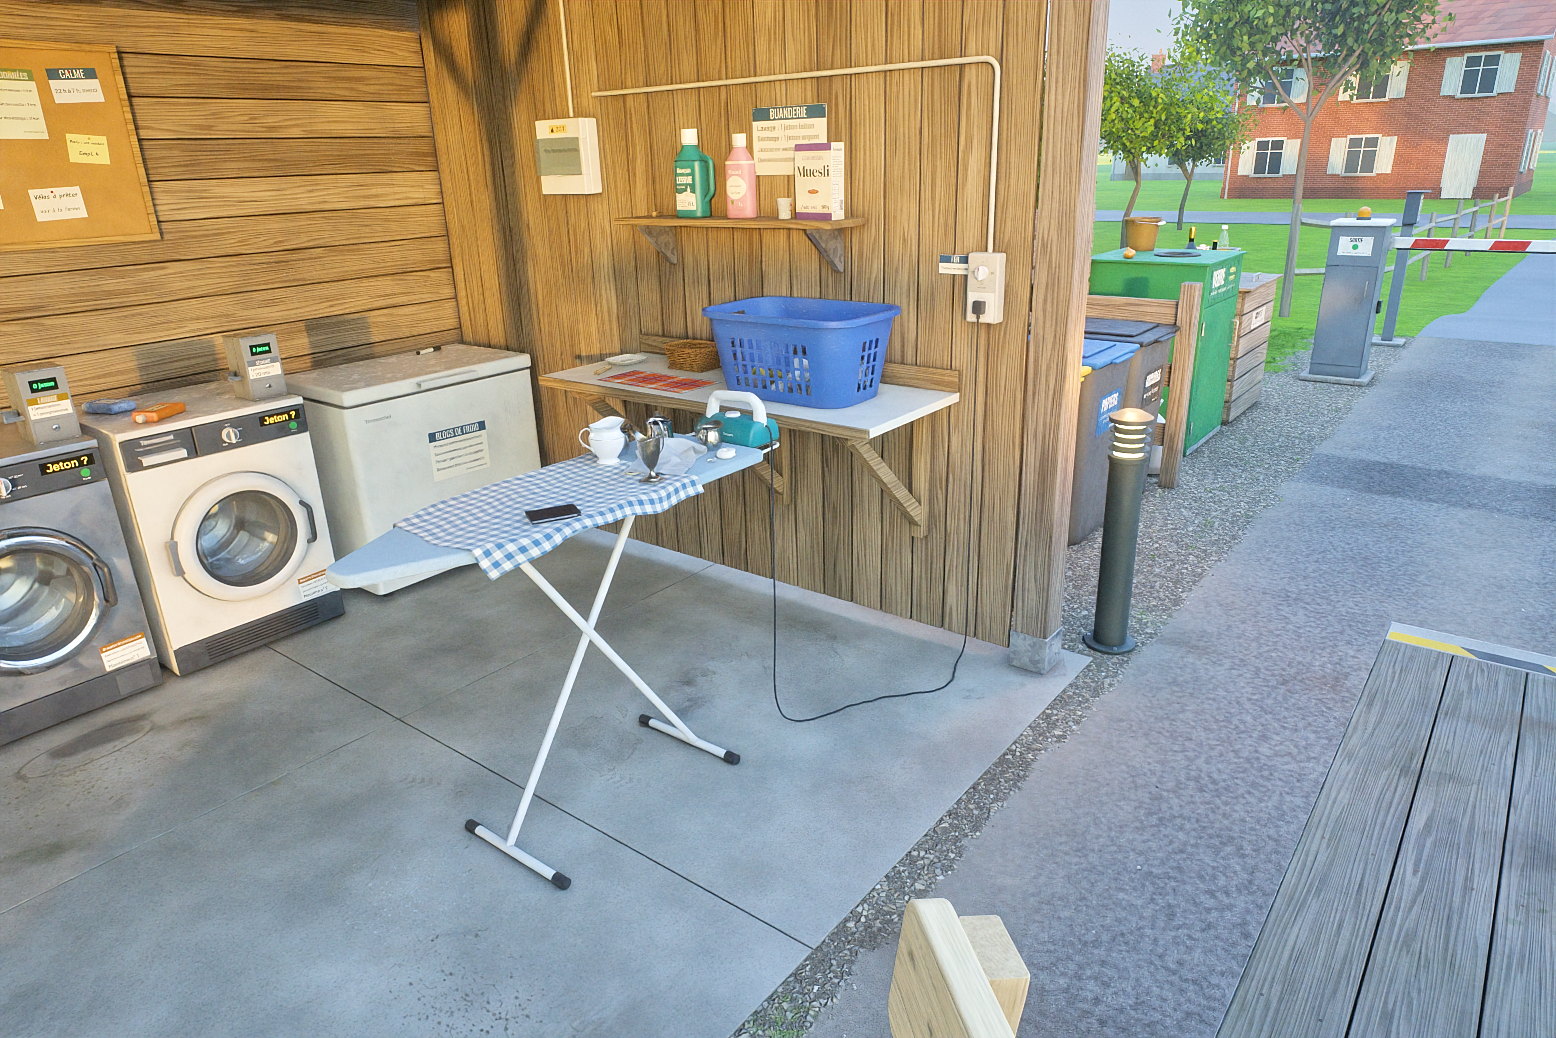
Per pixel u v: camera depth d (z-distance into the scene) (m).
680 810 2.584
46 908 2.306
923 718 2.968
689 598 3.829
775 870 2.356
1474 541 4.136
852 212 3.133
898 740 2.861
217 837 2.535
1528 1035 1.864
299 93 3.847
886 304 3.052
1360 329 6.719
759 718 2.996
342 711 3.108
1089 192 2.729
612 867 2.383
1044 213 2.751
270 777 2.781
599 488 2.331
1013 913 2.206
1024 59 2.662
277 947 2.169
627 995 2.016
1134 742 2.823
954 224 2.932
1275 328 8.898
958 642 3.419
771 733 2.916
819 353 2.840
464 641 3.541
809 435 3.508
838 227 2.998
